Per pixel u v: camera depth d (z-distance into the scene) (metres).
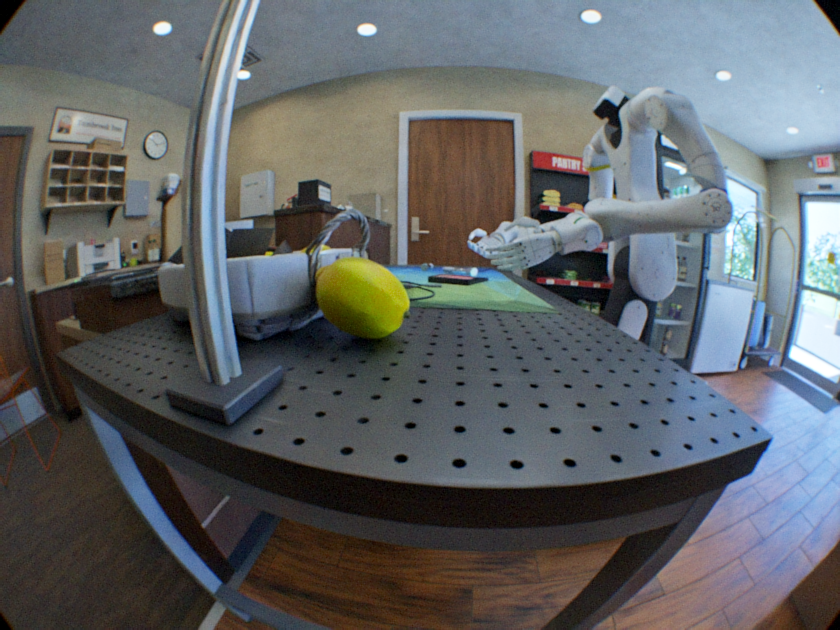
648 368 0.192
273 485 0.116
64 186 0.702
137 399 0.128
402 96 1.988
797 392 0.960
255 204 2.269
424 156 2.150
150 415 0.123
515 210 2.150
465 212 2.236
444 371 0.202
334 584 0.568
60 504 0.348
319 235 0.263
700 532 0.504
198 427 0.118
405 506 0.106
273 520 0.761
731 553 0.344
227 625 0.344
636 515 0.107
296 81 1.924
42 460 0.408
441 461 0.113
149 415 0.124
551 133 1.913
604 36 1.040
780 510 0.326
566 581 0.537
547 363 0.213
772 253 1.598
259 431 0.127
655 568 0.124
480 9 1.088
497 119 1.964
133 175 1.436
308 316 0.303
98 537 0.365
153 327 0.294
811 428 0.550
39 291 0.595
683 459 0.089
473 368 0.207
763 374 1.453
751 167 1.439
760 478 0.549
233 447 0.112
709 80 0.886
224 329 0.146
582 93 1.741
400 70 1.912
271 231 0.298
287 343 0.254
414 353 0.236
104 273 1.105
